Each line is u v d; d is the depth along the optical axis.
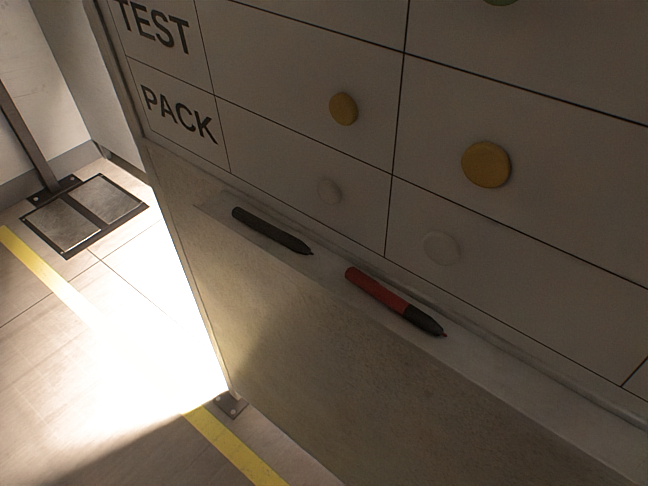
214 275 0.946
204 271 0.971
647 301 0.343
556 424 0.419
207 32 0.489
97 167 2.384
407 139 0.399
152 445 1.409
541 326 0.426
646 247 0.319
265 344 0.992
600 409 0.427
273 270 0.753
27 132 2.026
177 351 1.630
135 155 2.101
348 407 0.894
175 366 1.590
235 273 0.866
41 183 2.256
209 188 0.729
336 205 0.520
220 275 0.924
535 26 0.284
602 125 0.292
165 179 0.820
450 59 0.332
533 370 0.456
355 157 0.455
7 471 1.369
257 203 0.624
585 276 0.365
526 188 0.353
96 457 1.389
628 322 0.364
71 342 1.668
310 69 0.425
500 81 0.317
